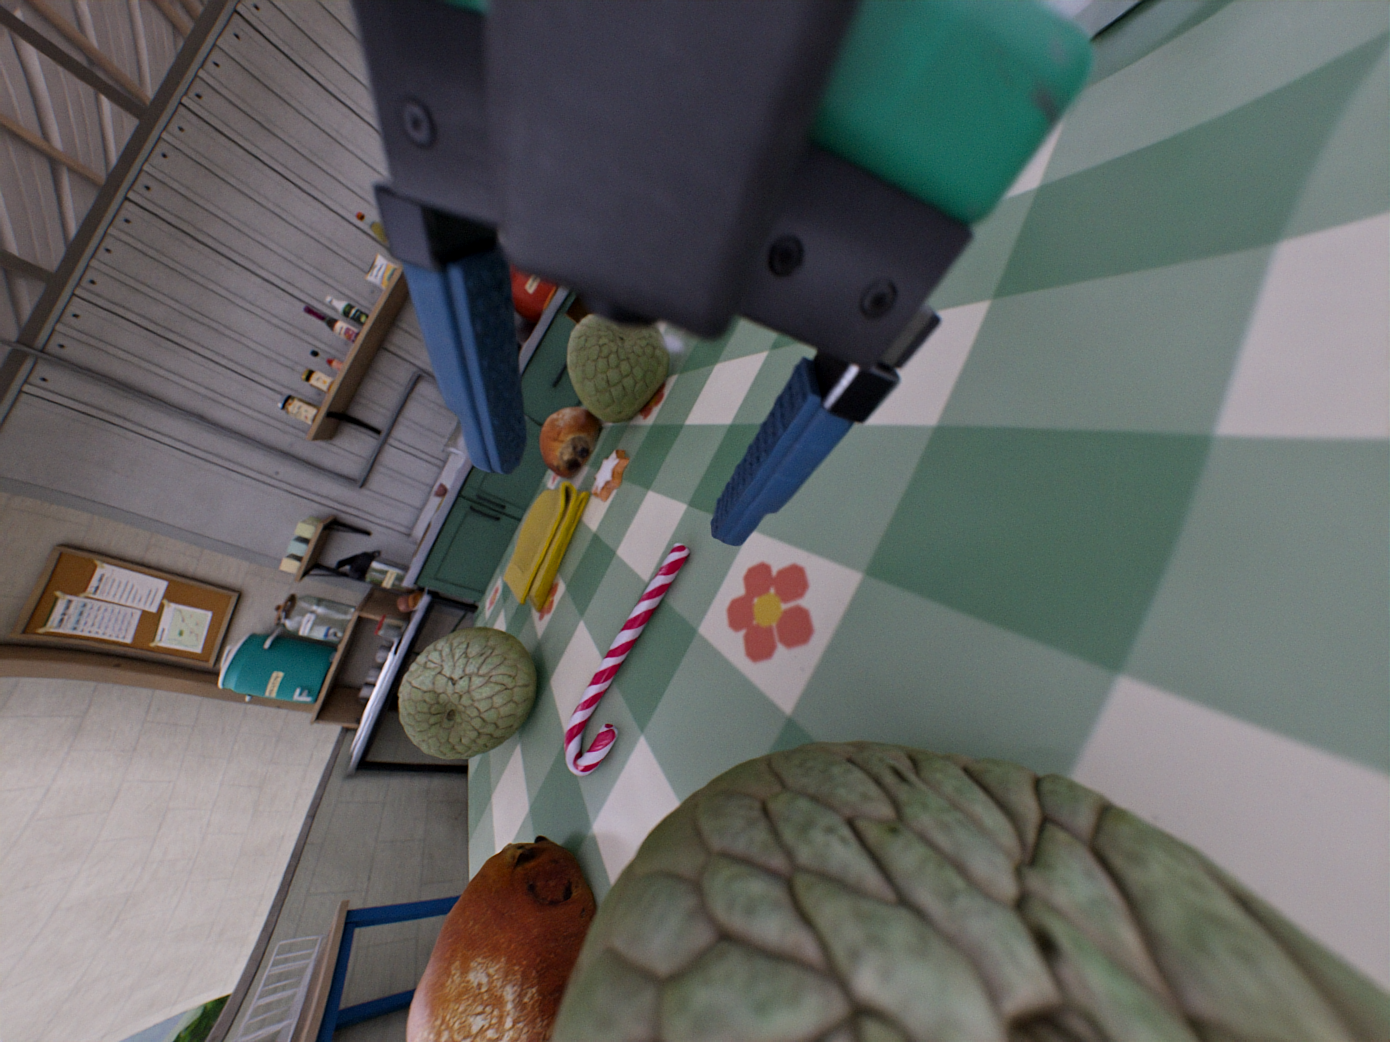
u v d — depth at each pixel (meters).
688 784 0.131
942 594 0.095
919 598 0.099
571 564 0.328
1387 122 0.062
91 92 1.583
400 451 1.706
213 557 1.379
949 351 0.123
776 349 0.212
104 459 1.108
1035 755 0.068
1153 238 0.084
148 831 1.410
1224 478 0.061
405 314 1.567
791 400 0.073
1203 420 0.066
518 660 0.255
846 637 0.111
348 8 1.136
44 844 1.242
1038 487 0.087
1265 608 0.052
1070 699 0.067
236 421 1.324
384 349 1.560
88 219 0.964
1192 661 0.056
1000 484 0.094
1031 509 0.086
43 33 1.461
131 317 1.060
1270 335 0.062
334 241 1.348
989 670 0.080
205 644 1.404
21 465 1.004
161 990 1.585
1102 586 0.070
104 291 1.013
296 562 1.458
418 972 0.960
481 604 0.593
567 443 0.415
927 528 0.105
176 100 0.988
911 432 0.122
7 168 1.382
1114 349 0.084
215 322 1.200
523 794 0.224
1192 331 0.072
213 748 1.508
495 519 1.468
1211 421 0.065
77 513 1.097
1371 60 0.067
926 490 0.110
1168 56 0.098
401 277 1.371
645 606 0.189
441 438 1.786
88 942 1.390
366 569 1.534
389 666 1.478
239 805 1.617
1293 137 0.070
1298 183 0.066
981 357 0.112
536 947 0.112
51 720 1.170
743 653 0.138
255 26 1.030
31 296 1.460
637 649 0.193
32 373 0.974
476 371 0.070
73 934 1.358
